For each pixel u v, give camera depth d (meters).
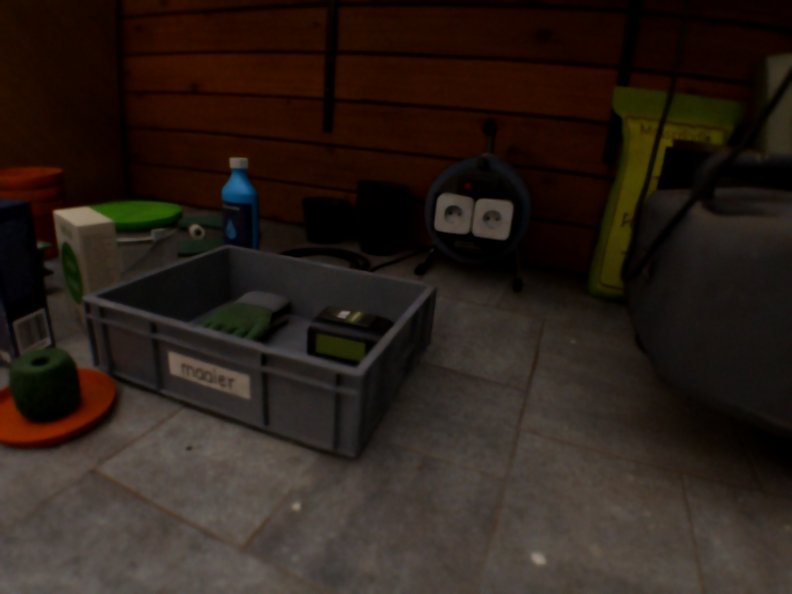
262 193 1.523
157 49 1.515
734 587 0.376
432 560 0.402
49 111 1.377
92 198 1.597
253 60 1.393
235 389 0.537
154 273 0.678
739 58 0.943
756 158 0.460
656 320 0.470
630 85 1.048
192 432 0.536
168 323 0.532
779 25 0.889
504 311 0.963
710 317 0.415
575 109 1.110
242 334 0.659
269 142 1.456
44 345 0.643
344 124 1.345
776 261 0.378
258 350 0.496
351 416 0.490
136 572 0.359
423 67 1.215
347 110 1.329
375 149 1.336
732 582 0.381
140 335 0.568
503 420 0.609
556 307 1.007
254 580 0.368
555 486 0.499
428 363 0.735
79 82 1.449
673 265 0.436
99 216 0.691
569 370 0.748
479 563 0.402
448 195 0.995
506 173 1.004
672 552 0.417
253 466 0.494
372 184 1.306
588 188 1.152
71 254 0.680
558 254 1.228
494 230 0.988
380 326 0.672
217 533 0.408
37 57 1.295
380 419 0.591
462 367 0.732
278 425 0.531
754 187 0.622
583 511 0.466
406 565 0.396
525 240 1.249
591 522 0.452
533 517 0.456
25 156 1.338
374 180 1.308
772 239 0.379
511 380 0.706
